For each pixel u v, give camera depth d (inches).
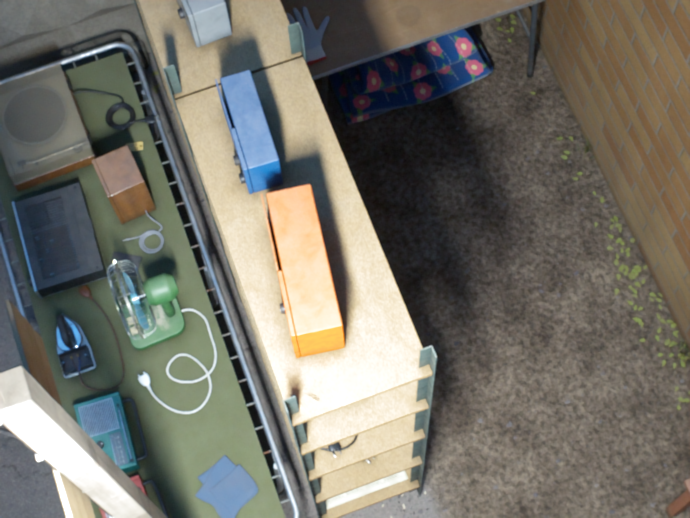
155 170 179.14
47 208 177.12
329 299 115.62
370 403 132.26
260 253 125.06
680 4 145.94
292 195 119.37
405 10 171.32
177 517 161.92
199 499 162.62
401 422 145.07
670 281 181.44
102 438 163.07
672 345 184.27
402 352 120.97
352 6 171.85
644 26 158.43
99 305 172.38
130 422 166.50
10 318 91.88
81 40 193.19
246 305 150.73
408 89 195.97
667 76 156.85
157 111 182.59
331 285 116.08
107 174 168.76
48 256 174.26
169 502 162.63
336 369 120.63
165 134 181.22
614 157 186.32
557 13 188.75
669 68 155.39
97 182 178.83
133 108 182.73
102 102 183.26
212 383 167.93
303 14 171.45
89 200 177.91
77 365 168.69
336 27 170.81
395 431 144.73
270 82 131.68
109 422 164.00
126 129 181.58
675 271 178.03
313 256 117.14
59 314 172.14
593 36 177.30
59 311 172.29
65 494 87.24
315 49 169.49
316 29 170.81
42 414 75.59
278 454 164.33
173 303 170.57
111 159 169.51
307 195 119.31
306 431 131.48
